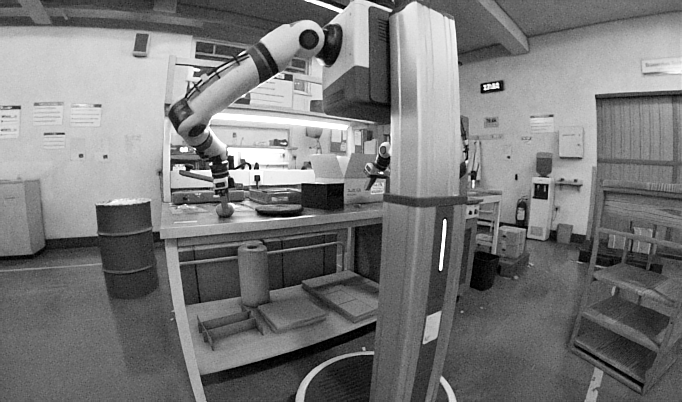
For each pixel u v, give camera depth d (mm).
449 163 557
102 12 2239
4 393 587
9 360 767
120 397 827
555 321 1457
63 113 2451
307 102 4456
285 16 3797
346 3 3441
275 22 3949
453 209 552
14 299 1284
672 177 2285
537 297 1842
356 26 544
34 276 1716
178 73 3259
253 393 1021
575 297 1734
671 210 701
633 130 2702
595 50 2816
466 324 1592
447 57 532
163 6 2690
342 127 1723
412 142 527
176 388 968
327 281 1788
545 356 1139
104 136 2808
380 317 612
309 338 1200
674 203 688
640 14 2118
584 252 2497
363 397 750
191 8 3184
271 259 1853
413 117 519
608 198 1019
